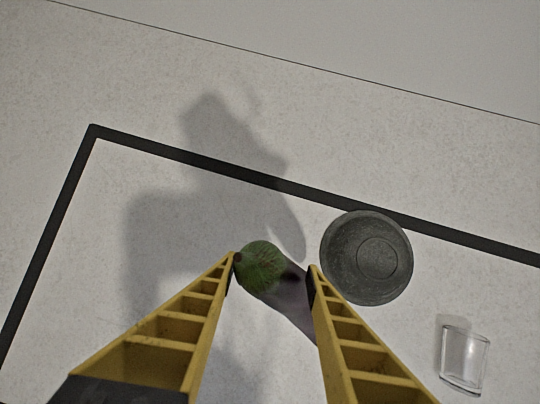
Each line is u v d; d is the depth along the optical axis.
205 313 0.126
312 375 0.468
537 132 0.552
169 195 0.532
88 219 0.523
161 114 0.565
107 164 0.545
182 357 0.096
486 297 0.491
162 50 0.595
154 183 0.537
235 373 0.469
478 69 0.470
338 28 0.472
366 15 0.433
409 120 0.559
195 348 0.096
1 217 0.525
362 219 0.488
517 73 0.456
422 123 0.557
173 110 0.567
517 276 0.497
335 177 0.536
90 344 0.480
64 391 0.075
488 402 0.458
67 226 0.521
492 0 0.361
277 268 0.150
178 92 0.575
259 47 0.574
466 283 0.496
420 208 0.523
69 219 0.524
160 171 0.541
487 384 0.463
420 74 0.518
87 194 0.533
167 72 0.584
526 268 0.500
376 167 0.540
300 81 0.578
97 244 0.514
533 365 0.469
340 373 0.096
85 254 0.511
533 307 0.487
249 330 0.483
